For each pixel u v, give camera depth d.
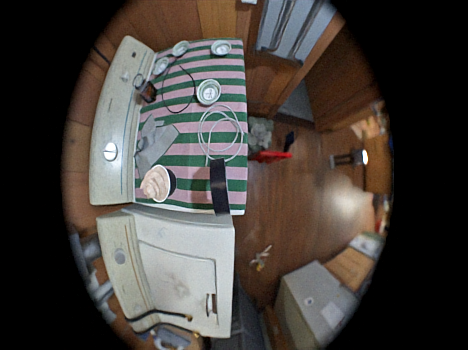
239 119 0.348
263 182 1.260
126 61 0.233
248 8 0.245
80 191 0.170
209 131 0.348
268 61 0.518
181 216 0.417
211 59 0.353
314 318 0.417
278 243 1.246
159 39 0.330
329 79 0.767
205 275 0.337
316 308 0.494
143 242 0.345
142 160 0.330
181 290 0.335
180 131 0.348
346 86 0.541
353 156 0.818
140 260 0.335
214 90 0.341
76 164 0.149
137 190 0.345
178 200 0.345
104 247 0.195
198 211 0.346
